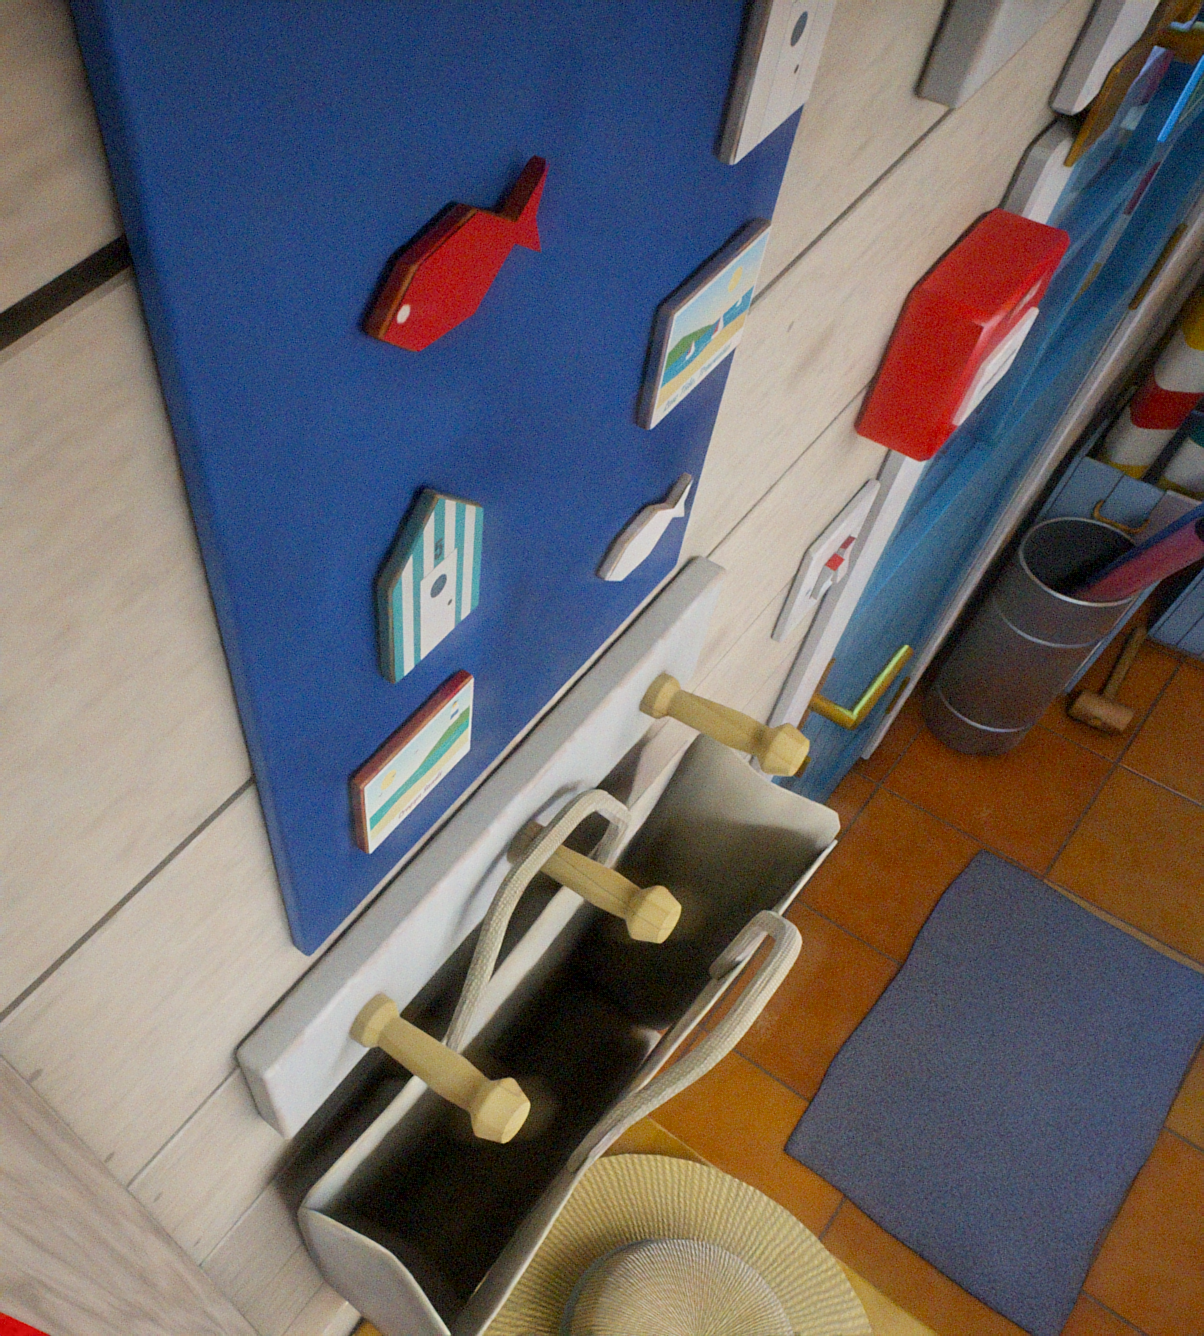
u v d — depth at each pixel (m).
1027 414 1.261
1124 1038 1.989
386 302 0.219
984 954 2.075
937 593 1.768
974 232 0.588
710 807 0.663
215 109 0.168
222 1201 0.502
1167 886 2.144
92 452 0.196
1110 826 2.213
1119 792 2.252
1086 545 2.054
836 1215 1.851
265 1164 0.524
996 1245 1.817
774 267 0.407
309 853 0.345
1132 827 2.211
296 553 0.248
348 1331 1.041
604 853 0.572
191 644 0.250
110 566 0.216
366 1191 0.737
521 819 0.477
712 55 0.274
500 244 0.234
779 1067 1.979
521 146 0.233
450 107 0.209
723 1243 1.018
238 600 0.241
